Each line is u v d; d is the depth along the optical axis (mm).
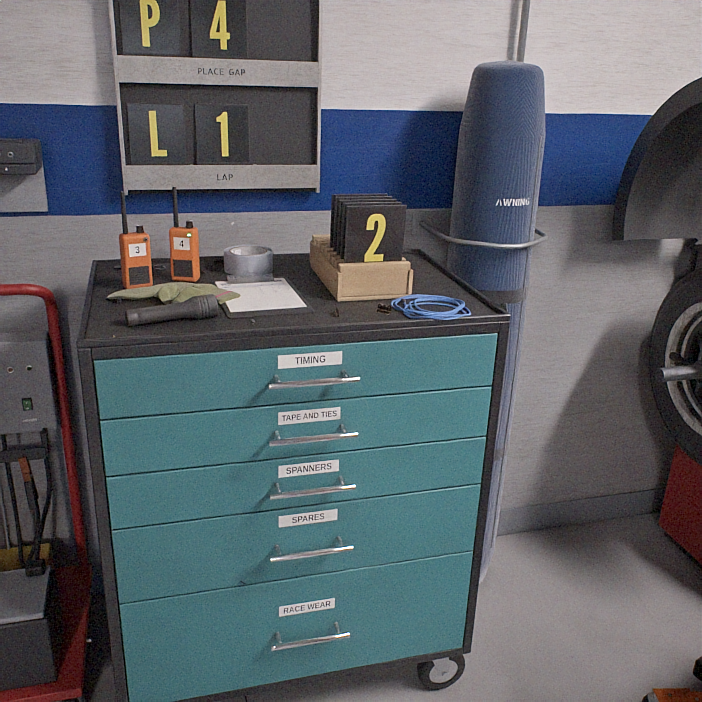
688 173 2001
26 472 1747
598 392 2336
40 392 1723
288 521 1481
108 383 1276
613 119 2004
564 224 2082
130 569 1424
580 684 1872
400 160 1886
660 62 1980
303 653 1620
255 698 1795
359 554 1561
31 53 1581
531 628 2049
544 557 2343
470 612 1711
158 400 1313
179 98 1673
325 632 1615
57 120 1641
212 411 1350
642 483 2534
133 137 1671
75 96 1633
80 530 1935
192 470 1382
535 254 2092
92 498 2000
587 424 2372
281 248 1886
